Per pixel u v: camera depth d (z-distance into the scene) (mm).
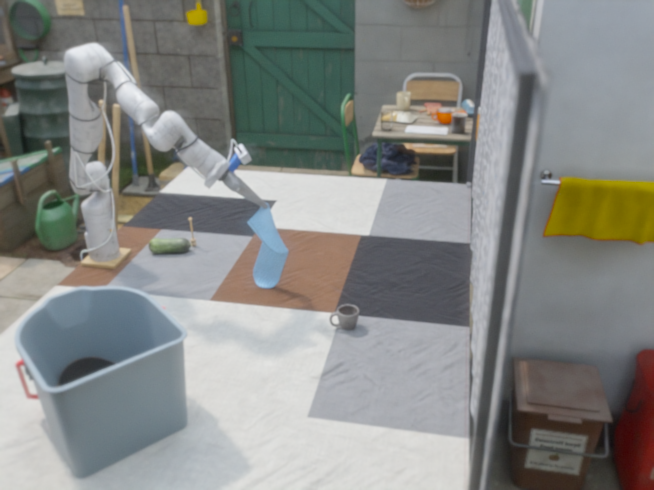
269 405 1551
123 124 4841
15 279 3566
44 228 3777
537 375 2182
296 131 4753
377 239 2324
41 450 1434
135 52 4561
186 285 2055
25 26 4563
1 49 4727
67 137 4403
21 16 4614
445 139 3381
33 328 1446
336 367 1676
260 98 4692
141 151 4916
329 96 4581
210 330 1832
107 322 1574
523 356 2308
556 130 1922
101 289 1537
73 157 1974
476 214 2170
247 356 1723
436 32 4094
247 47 4518
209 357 1721
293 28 4414
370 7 4104
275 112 4718
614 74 1821
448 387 1600
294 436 1458
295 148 4817
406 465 1379
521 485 2229
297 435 1461
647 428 2021
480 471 998
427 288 2019
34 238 4016
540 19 1797
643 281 2087
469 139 3359
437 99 4249
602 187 1894
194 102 4645
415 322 1854
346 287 2031
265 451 1419
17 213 3869
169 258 2218
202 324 1859
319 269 2135
